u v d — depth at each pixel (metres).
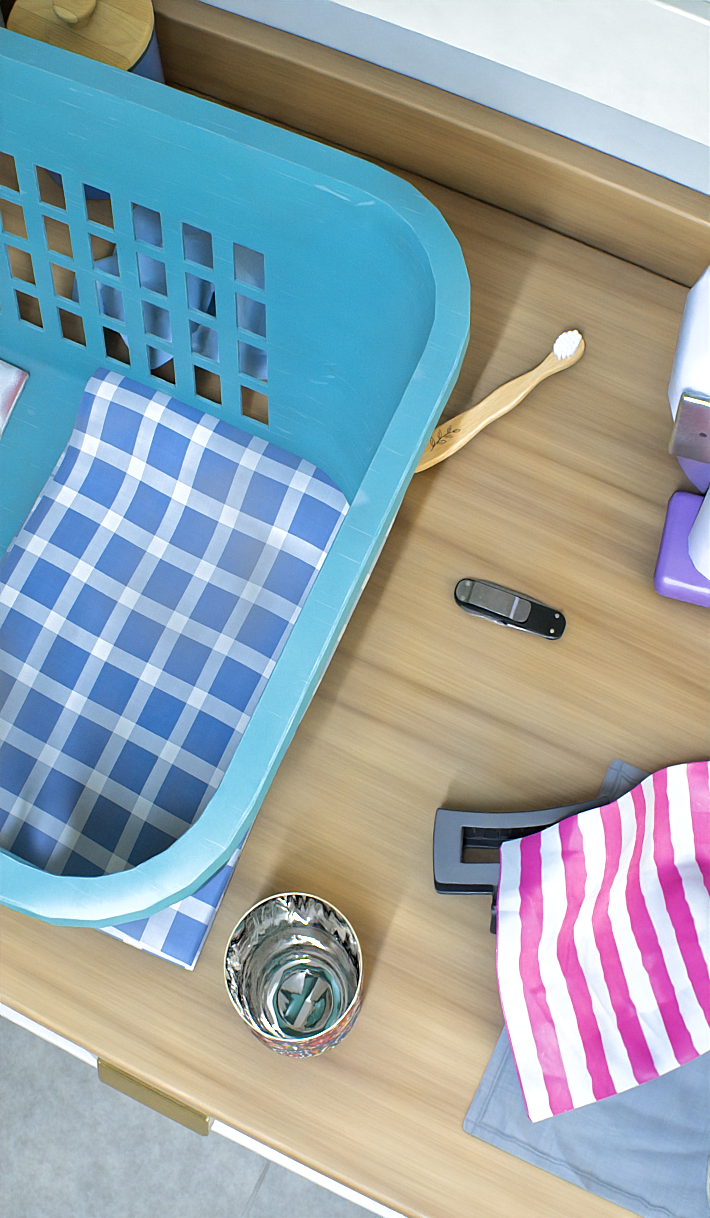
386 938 1.033
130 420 1.123
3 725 1.075
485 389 1.158
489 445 1.143
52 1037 1.799
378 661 1.094
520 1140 0.988
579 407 1.151
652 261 1.180
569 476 1.134
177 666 1.085
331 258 0.948
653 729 1.072
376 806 1.062
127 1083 1.108
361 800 1.063
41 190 1.228
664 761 1.065
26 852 1.047
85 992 1.028
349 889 1.045
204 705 1.069
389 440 0.842
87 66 0.931
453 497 1.131
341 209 0.912
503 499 1.129
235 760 0.789
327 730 1.080
